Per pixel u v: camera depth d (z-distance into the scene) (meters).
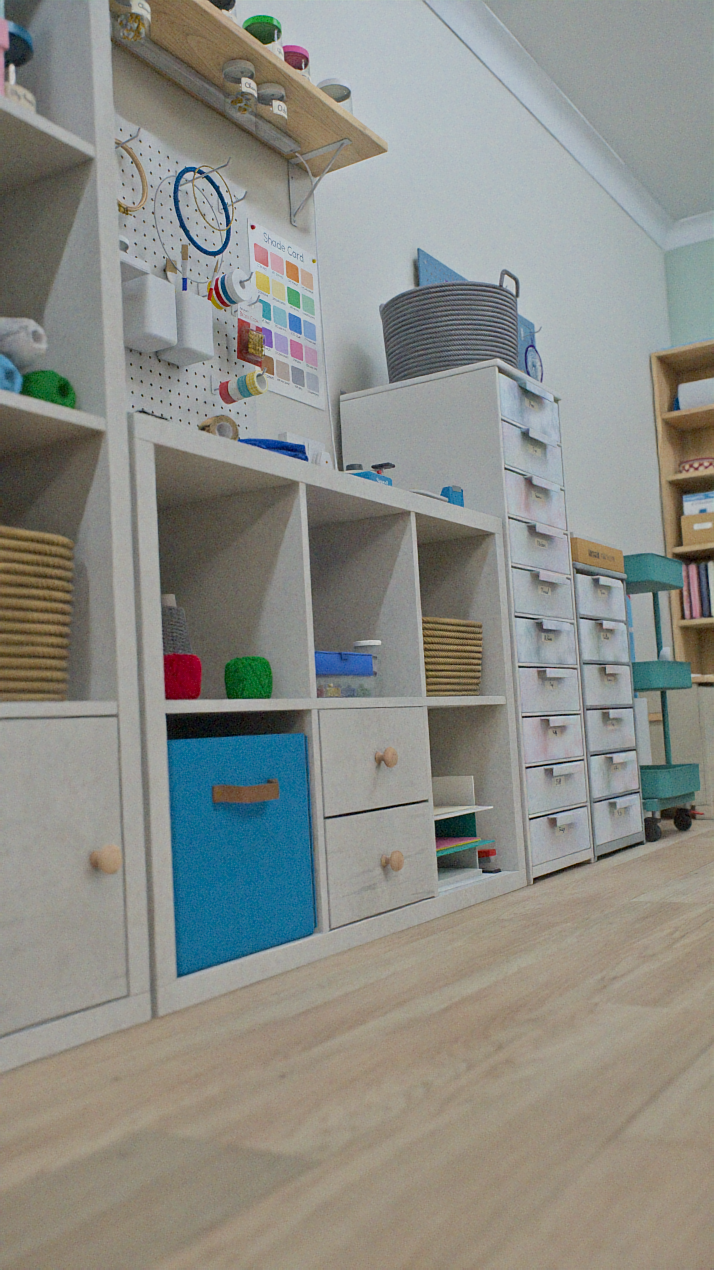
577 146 4.257
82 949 1.328
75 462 1.470
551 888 2.314
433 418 2.535
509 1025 1.290
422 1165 0.895
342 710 1.838
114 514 1.437
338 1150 0.939
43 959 1.278
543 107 3.983
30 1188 0.896
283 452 1.799
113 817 1.389
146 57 2.168
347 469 2.106
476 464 2.475
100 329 1.456
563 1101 1.025
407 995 1.461
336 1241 0.771
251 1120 1.022
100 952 1.351
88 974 1.332
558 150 4.133
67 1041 1.295
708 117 4.194
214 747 1.572
